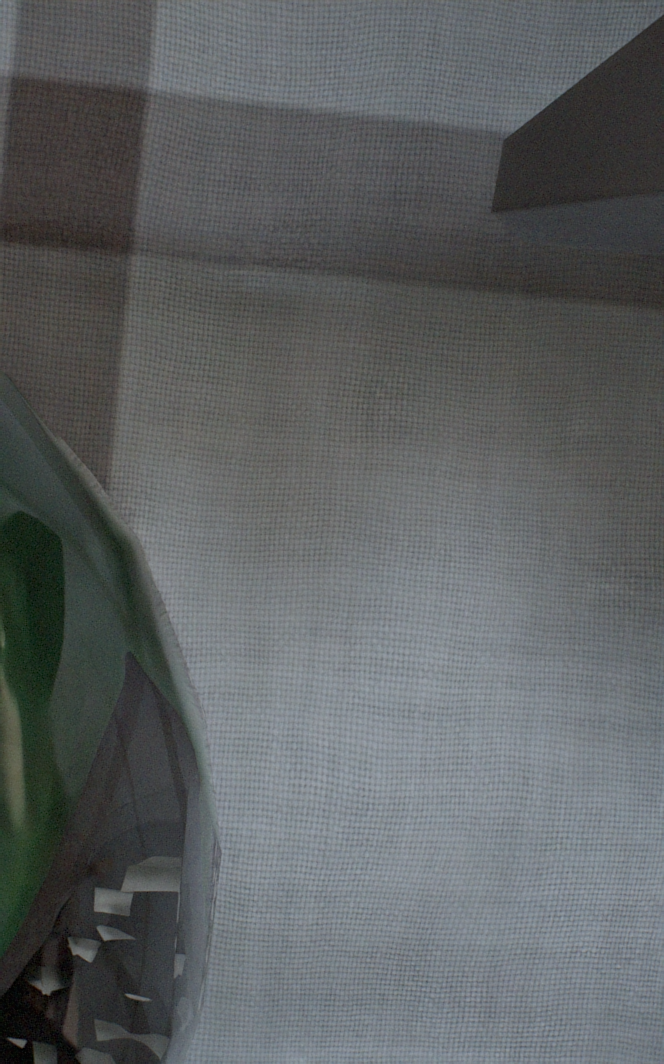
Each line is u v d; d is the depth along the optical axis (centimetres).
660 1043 22.9
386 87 21.8
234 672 22.0
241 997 22.3
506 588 22.3
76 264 21.5
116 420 21.7
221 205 21.7
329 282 21.9
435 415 22.1
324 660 22.1
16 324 21.5
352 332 21.9
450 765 22.4
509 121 22.0
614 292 22.3
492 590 22.3
